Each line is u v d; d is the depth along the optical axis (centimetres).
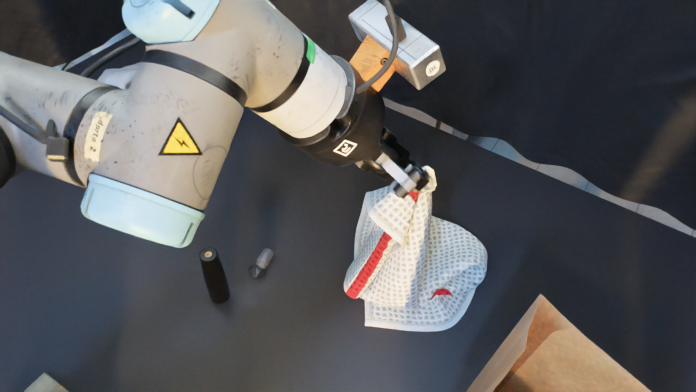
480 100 78.9
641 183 73.1
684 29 58.3
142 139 25.6
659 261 69.0
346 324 60.7
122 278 63.4
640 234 72.0
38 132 25.9
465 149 82.1
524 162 187.5
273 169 77.1
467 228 71.2
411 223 53.1
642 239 71.4
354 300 62.8
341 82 34.7
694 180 69.4
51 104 26.9
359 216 71.8
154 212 25.6
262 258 64.2
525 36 69.7
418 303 61.5
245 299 62.3
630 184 74.0
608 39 63.2
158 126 25.8
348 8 81.4
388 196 50.1
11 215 69.2
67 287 62.3
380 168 39.2
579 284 65.9
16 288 61.9
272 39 29.3
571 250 69.5
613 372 31.1
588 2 61.8
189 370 56.1
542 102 73.9
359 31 38.9
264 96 31.3
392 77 86.1
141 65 27.2
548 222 72.6
